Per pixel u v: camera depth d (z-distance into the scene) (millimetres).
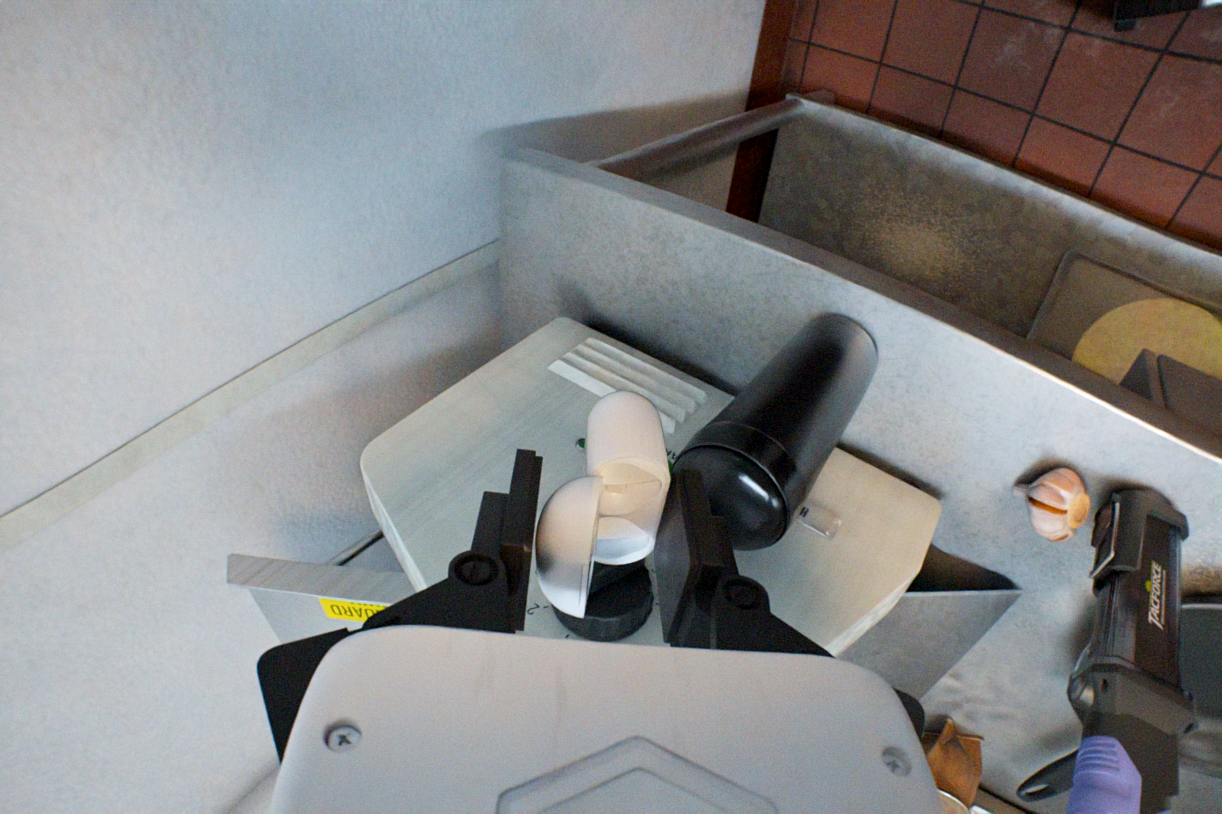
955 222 990
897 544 445
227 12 364
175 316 442
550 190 569
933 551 531
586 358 571
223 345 494
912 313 436
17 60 289
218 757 691
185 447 500
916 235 1044
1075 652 488
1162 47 810
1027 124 983
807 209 1140
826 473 493
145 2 323
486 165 669
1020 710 560
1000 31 927
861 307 458
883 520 461
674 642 153
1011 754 597
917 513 469
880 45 1060
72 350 379
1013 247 950
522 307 676
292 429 606
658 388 545
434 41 526
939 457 482
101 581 469
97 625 480
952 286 1052
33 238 330
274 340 540
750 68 1084
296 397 593
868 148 1011
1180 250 791
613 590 372
